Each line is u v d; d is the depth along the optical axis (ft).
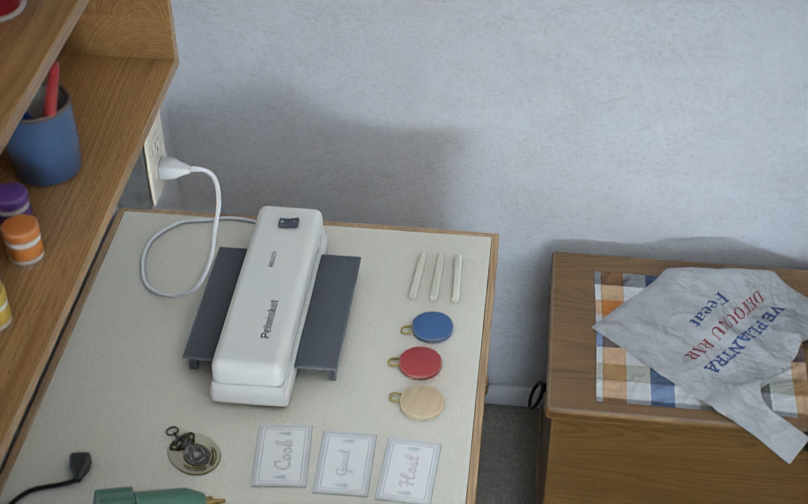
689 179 7.980
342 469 5.730
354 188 8.307
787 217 8.084
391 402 6.033
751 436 7.262
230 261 6.597
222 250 6.660
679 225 8.215
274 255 6.391
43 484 5.678
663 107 7.668
